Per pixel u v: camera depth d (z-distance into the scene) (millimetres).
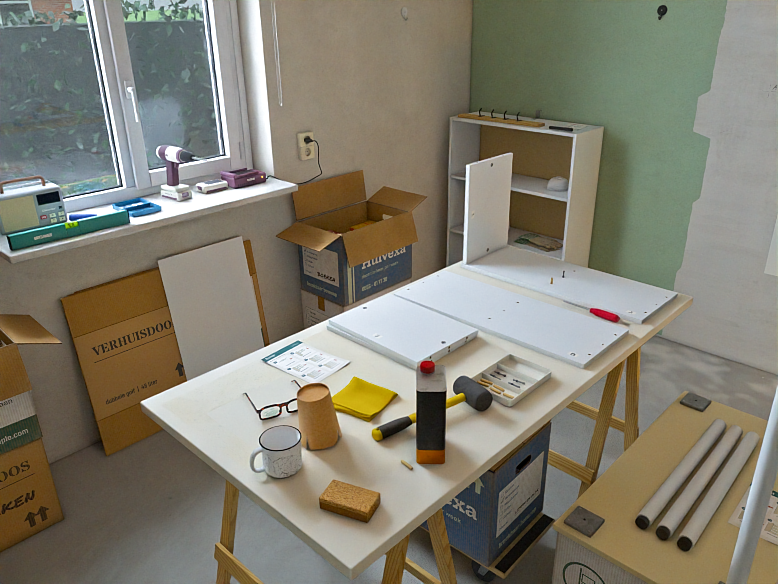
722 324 3285
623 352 1906
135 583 2081
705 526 1740
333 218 3319
